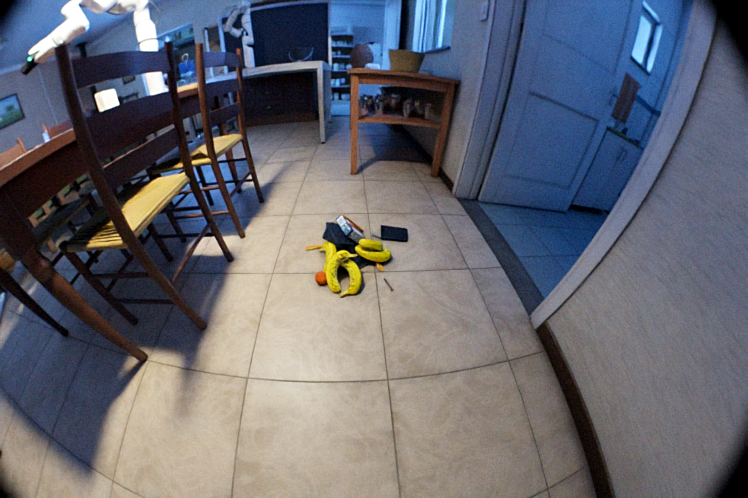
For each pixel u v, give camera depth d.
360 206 1.330
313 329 0.748
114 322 0.649
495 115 1.060
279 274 0.923
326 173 1.680
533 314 0.761
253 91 2.806
